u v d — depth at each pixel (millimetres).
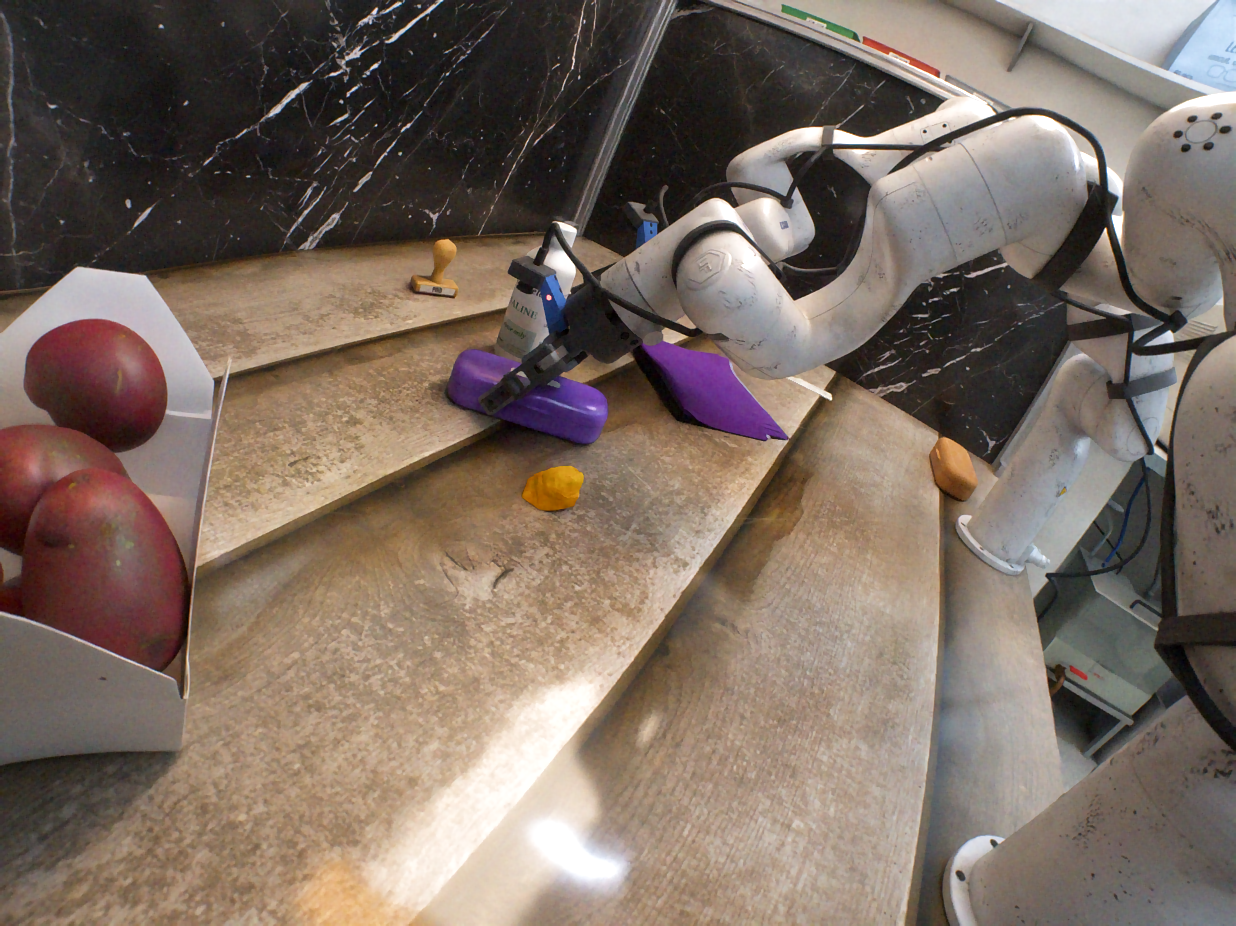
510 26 919
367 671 352
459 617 418
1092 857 269
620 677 427
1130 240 361
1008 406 1181
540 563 496
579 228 1448
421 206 1001
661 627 485
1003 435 1200
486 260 1070
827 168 1213
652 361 901
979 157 395
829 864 341
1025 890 295
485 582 456
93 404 285
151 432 322
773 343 523
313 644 351
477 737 345
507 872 279
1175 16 1408
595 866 299
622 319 580
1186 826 240
